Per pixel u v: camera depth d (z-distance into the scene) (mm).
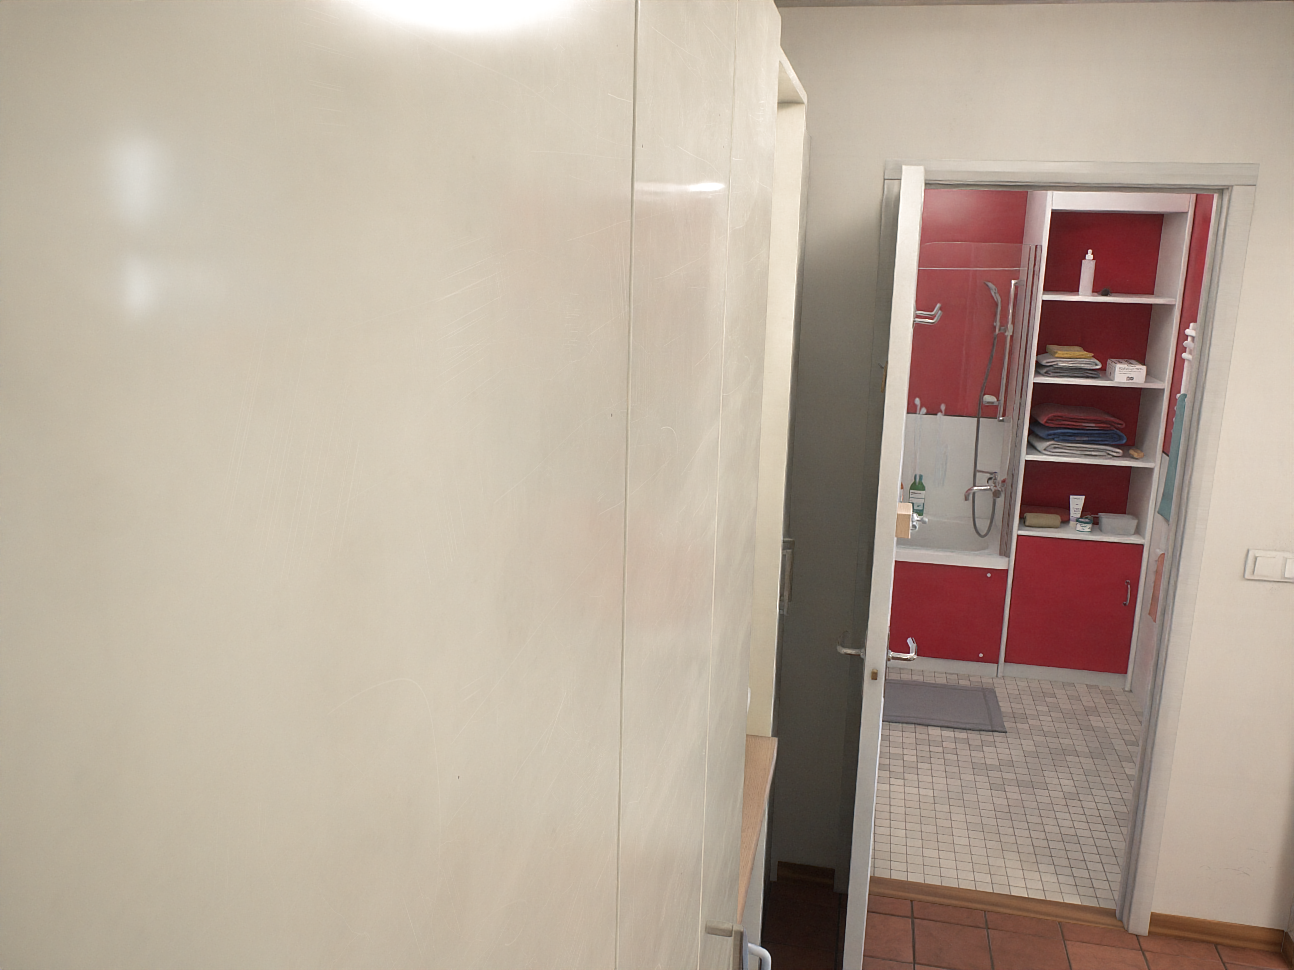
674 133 691
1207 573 2851
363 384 295
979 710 4513
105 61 190
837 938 3044
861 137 2792
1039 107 2694
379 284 300
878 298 2856
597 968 642
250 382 241
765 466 2109
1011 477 4653
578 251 493
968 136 2741
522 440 433
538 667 478
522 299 421
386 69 295
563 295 475
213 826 239
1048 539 4698
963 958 2966
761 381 1334
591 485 547
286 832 271
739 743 1384
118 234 196
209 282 224
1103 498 4997
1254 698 2895
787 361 2057
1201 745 2950
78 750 196
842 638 2415
